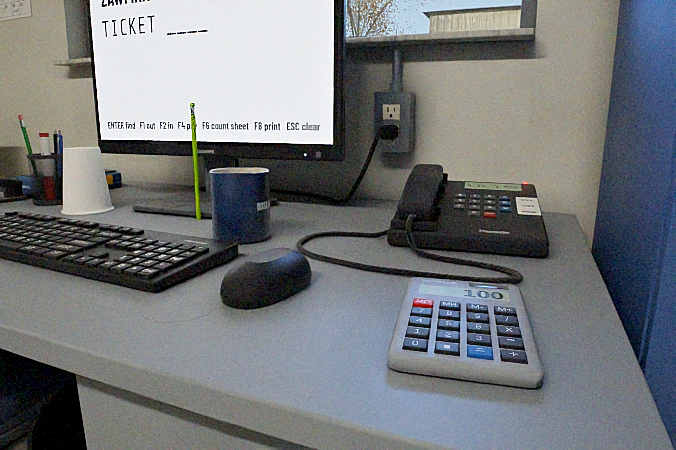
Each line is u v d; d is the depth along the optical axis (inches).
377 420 10.20
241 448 12.58
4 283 18.36
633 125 22.85
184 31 32.27
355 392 11.26
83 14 51.02
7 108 55.60
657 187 17.64
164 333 14.27
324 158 30.50
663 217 16.65
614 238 25.17
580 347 13.47
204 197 36.14
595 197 32.79
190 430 13.23
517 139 34.07
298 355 13.03
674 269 16.16
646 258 18.29
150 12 32.96
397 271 19.68
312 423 10.46
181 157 46.48
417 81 36.05
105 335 14.07
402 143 35.62
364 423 10.10
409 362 11.97
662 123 17.67
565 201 33.62
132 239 22.06
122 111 35.64
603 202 29.88
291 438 10.79
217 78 32.08
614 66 29.88
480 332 13.11
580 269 20.63
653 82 19.51
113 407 14.43
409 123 35.15
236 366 12.41
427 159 36.96
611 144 28.76
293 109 30.52
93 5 34.65
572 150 32.78
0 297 16.90
